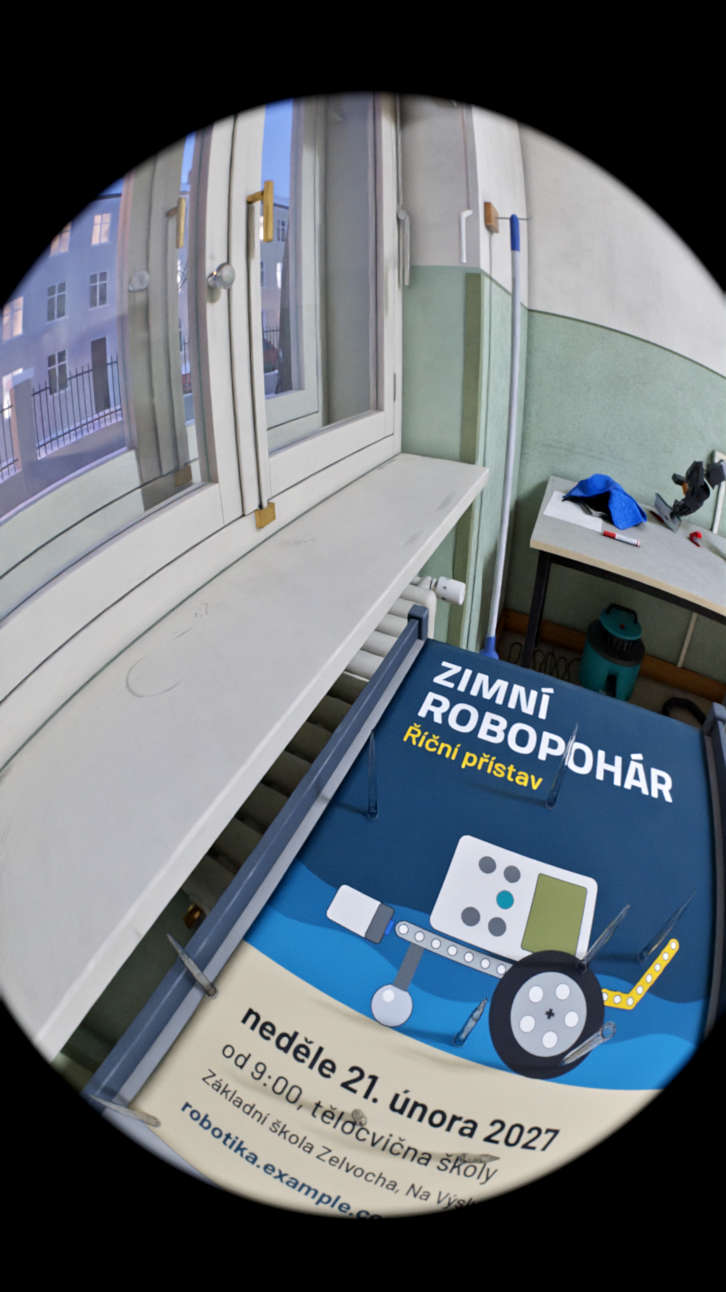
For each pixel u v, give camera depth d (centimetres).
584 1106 18.5
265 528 68.2
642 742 45.2
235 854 49.9
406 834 38.8
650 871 32.9
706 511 144.9
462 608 122.5
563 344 148.6
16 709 34.0
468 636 140.1
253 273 48.2
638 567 111.4
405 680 54.7
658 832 35.9
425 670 56.1
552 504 146.1
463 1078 22.5
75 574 38.9
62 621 38.4
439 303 87.5
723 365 110.0
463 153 62.9
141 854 28.4
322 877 35.6
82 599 40.4
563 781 42.2
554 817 39.1
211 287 43.6
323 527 72.1
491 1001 26.9
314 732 64.4
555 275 134.6
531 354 157.7
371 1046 24.9
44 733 36.8
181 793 33.0
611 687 157.0
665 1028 21.1
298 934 31.6
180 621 51.8
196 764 35.3
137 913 25.4
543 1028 24.5
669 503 154.2
